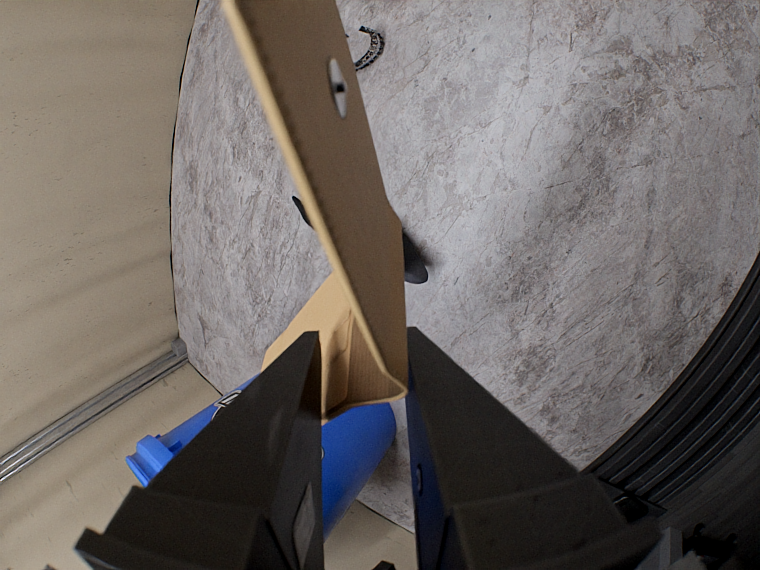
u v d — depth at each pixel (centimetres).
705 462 25.8
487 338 41.5
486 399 7.1
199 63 49.0
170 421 75.1
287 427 6.4
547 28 24.7
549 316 36.4
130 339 73.2
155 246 69.4
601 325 33.3
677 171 23.3
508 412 6.6
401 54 33.4
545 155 30.5
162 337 83.7
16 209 33.6
